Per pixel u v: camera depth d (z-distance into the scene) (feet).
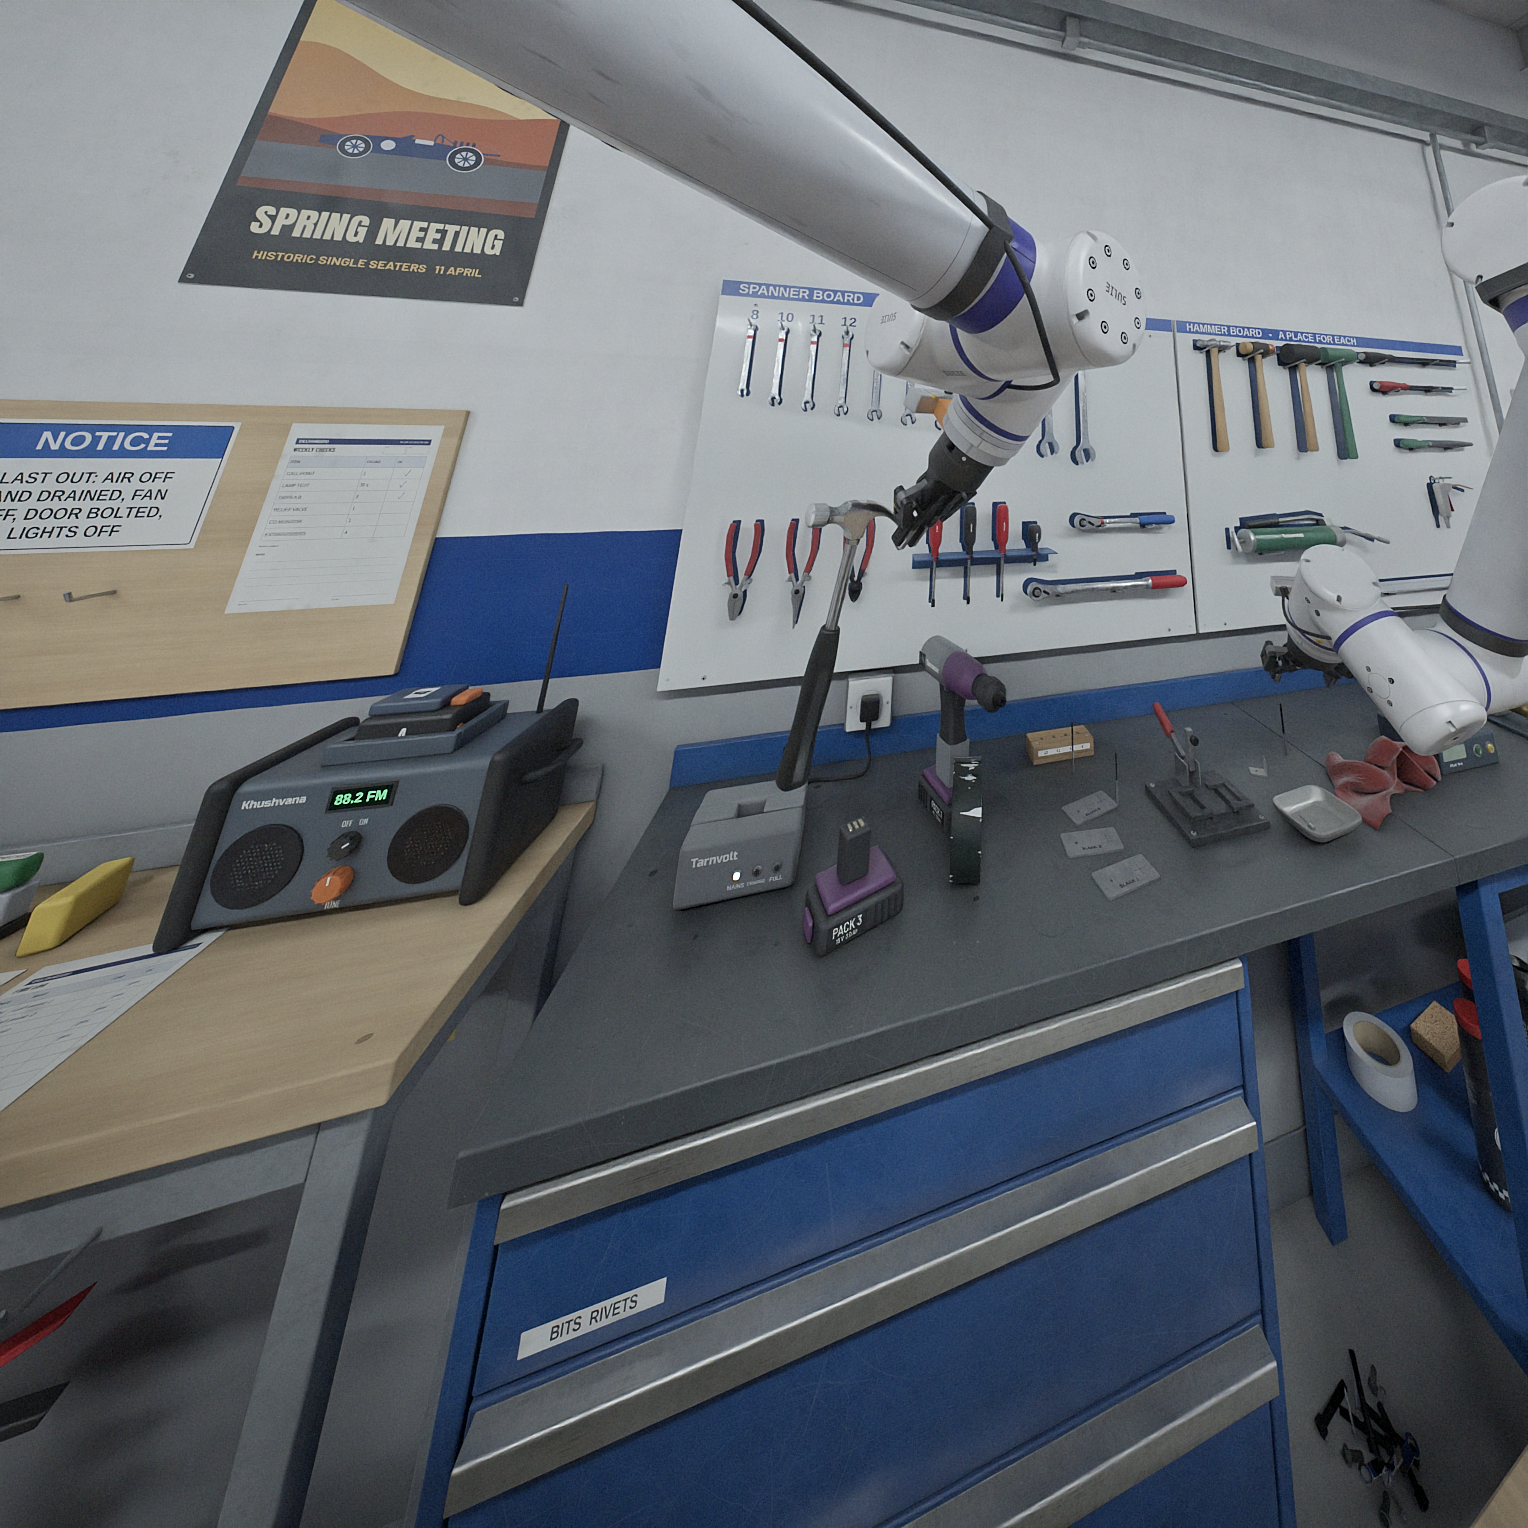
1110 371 4.227
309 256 2.998
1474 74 7.114
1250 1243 1.891
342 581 2.689
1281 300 5.088
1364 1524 2.279
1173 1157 1.822
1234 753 3.218
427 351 3.056
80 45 2.941
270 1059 1.578
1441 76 6.867
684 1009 1.727
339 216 3.084
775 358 3.508
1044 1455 1.597
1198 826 2.536
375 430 2.872
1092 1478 1.566
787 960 1.895
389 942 1.952
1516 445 2.025
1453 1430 2.500
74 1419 1.959
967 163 4.437
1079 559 3.773
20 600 2.373
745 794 2.448
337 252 3.039
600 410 3.233
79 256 2.731
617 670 2.951
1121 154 4.954
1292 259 5.266
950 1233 1.641
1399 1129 2.970
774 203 0.772
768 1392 1.478
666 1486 1.388
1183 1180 1.811
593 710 2.879
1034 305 0.988
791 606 3.183
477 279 3.206
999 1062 1.744
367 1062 1.572
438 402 3.013
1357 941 3.780
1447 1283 2.943
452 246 3.211
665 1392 1.374
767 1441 1.456
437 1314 2.250
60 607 2.401
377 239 3.110
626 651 2.983
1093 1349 1.699
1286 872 2.309
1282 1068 3.435
